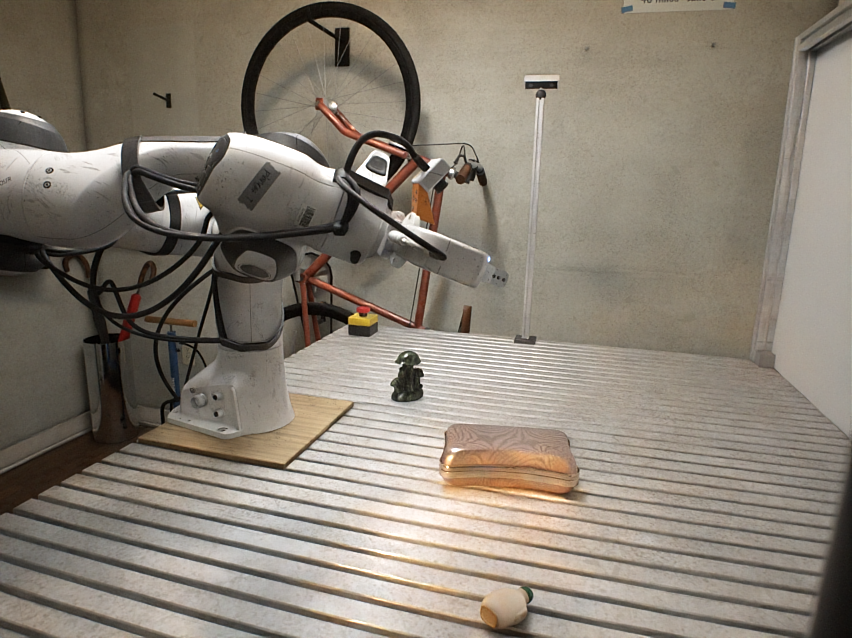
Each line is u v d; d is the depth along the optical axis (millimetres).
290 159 533
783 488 819
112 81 2434
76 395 2607
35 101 2279
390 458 892
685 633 540
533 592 596
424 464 875
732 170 1845
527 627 546
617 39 1860
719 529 714
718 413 1106
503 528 711
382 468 859
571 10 1881
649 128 1890
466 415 1076
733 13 1752
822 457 920
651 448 953
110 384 2489
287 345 2459
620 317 2044
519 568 635
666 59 1832
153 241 847
